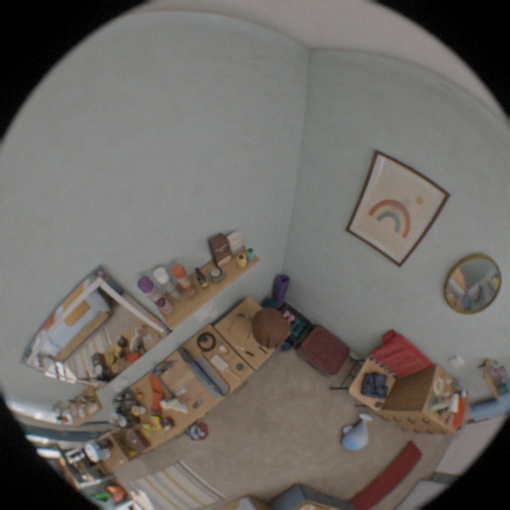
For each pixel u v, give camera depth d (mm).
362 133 490
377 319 1055
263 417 1224
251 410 1273
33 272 147
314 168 799
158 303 533
